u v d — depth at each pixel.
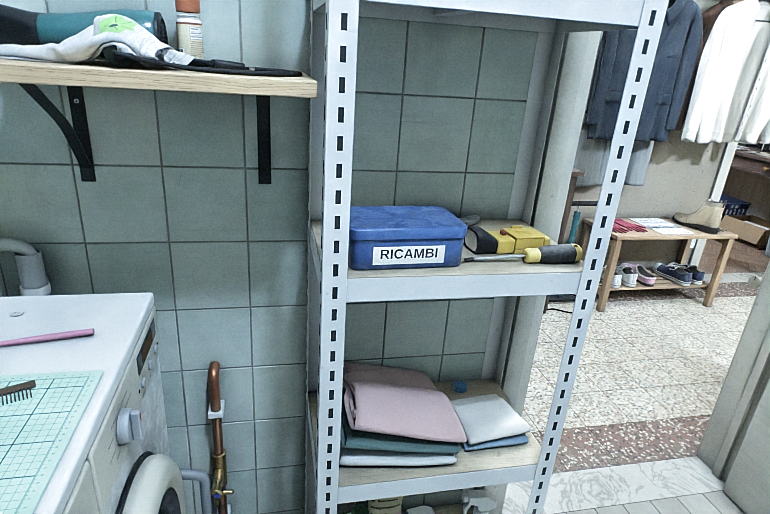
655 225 2.922
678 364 2.413
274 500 1.304
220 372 1.131
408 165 1.040
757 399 1.603
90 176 0.922
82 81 0.624
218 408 1.117
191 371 1.116
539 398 2.095
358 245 0.789
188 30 0.796
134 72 0.632
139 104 0.896
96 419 0.603
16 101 0.856
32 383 0.638
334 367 0.834
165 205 0.972
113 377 0.675
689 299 3.127
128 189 0.946
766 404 1.524
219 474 1.156
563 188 1.120
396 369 1.172
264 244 1.040
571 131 1.069
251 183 0.988
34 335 0.752
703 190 3.099
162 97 0.899
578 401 2.093
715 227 2.833
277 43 0.904
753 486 1.568
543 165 1.088
